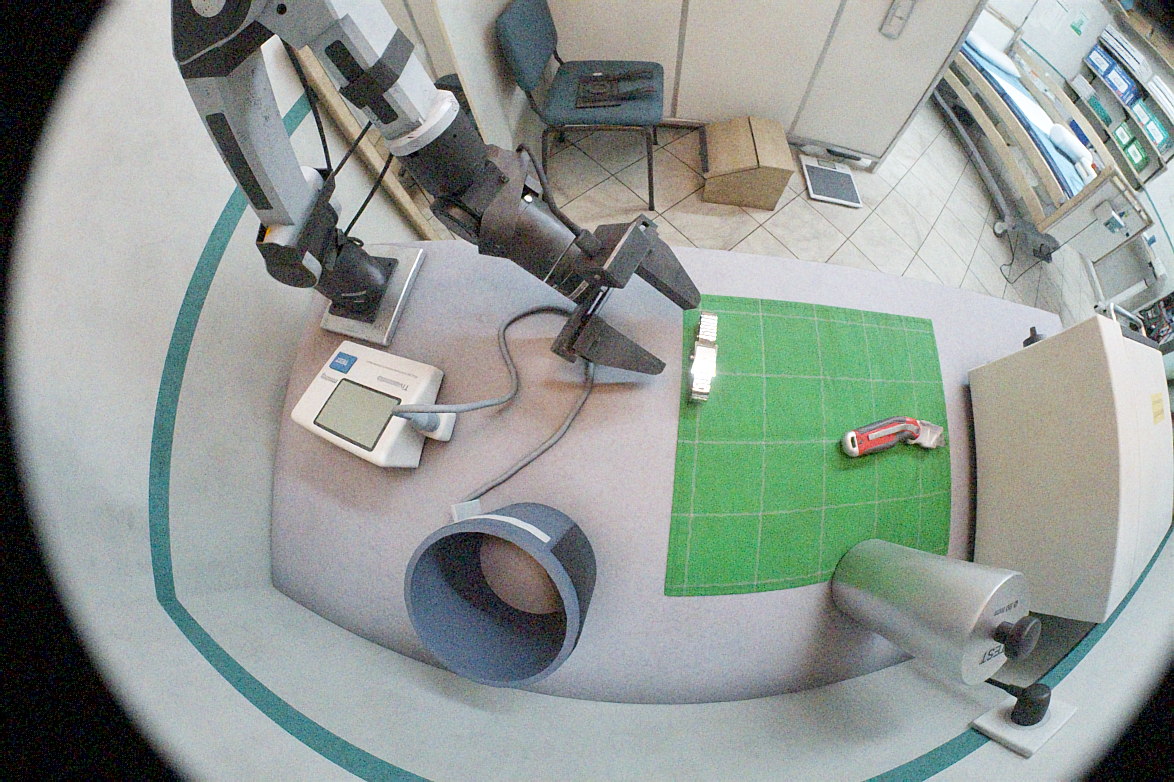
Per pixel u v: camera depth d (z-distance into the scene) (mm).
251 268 286
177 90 100
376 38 118
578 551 247
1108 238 833
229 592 186
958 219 1555
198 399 210
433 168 201
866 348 373
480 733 171
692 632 278
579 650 271
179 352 184
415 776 97
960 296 401
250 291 289
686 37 1104
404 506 313
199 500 188
